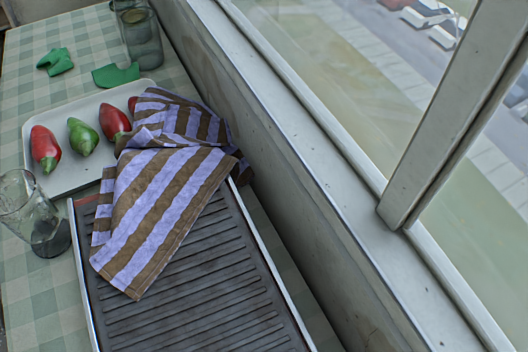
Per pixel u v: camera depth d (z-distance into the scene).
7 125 0.685
